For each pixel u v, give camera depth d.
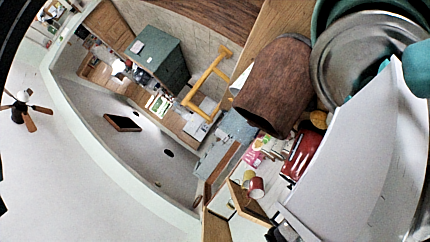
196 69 3.680
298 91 0.174
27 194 0.308
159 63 2.500
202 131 5.753
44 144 0.809
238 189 0.892
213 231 0.764
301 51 0.172
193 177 3.665
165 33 2.516
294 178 0.403
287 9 0.162
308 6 0.132
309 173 0.105
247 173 0.803
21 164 0.378
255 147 1.165
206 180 2.731
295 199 0.096
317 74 0.129
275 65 0.180
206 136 6.563
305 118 0.449
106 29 2.452
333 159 0.079
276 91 0.174
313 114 0.355
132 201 1.414
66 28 1.434
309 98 0.188
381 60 0.052
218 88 4.066
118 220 1.002
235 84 0.344
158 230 1.261
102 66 3.427
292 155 0.445
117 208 1.134
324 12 0.106
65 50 1.955
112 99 4.716
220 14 1.313
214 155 2.834
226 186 1.605
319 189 0.073
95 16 1.866
